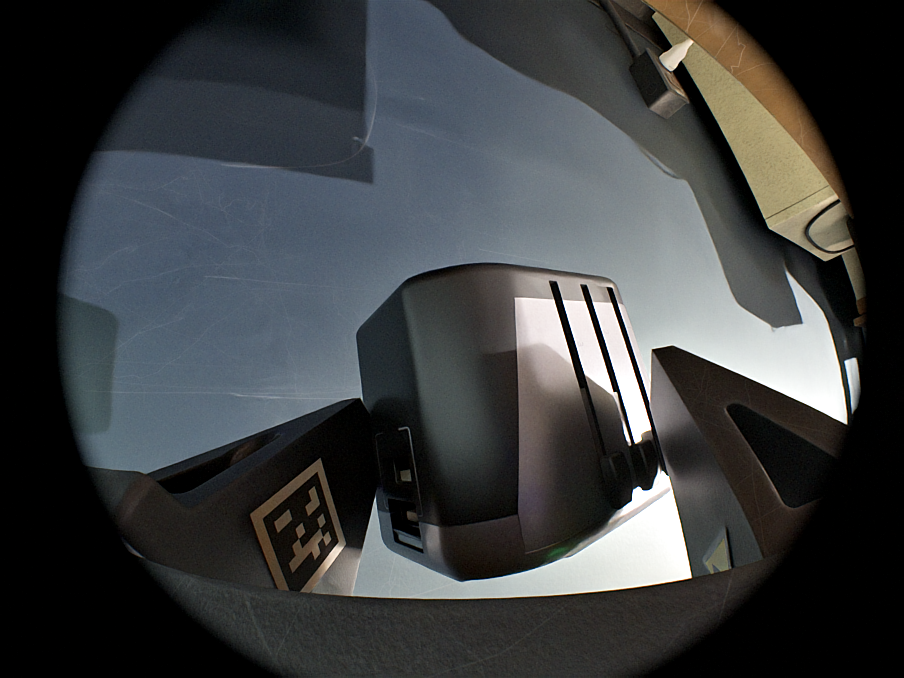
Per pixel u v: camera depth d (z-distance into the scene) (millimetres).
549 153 339
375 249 219
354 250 213
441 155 272
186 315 161
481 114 312
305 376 178
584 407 64
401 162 252
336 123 237
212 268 173
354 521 64
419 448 59
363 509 68
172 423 144
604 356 75
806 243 574
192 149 186
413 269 227
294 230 200
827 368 560
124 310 148
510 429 55
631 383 75
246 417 159
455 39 339
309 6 266
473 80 326
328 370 184
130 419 136
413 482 61
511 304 64
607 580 215
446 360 59
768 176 502
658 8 74
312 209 209
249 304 176
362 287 207
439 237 245
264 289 182
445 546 52
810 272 684
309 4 266
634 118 469
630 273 333
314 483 55
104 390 134
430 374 59
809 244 579
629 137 438
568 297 74
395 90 274
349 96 251
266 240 191
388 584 162
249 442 58
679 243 402
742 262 482
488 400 57
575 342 69
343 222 215
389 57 285
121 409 136
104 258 149
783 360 451
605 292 83
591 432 64
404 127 264
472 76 327
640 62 515
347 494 64
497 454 54
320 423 61
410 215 240
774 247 590
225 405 157
